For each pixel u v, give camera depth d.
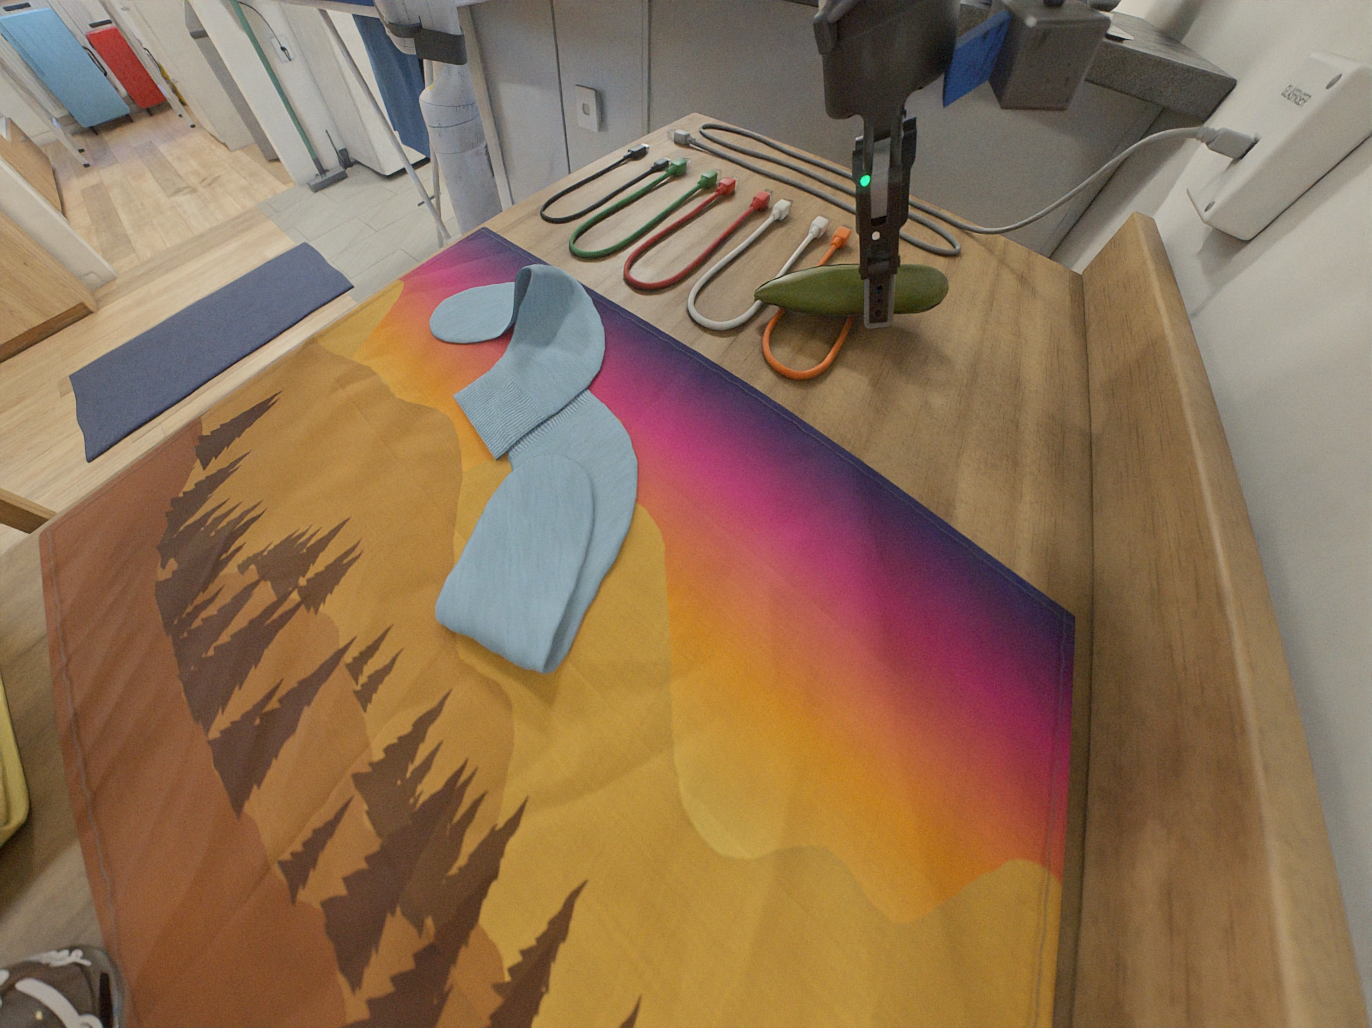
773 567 0.193
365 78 1.827
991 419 0.250
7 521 0.935
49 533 0.191
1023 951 0.121
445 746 0.152
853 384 0.260
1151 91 0.332
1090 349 0.290
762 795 0.147
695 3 0.693
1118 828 0.127
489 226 0.357
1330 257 0.169
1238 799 0.100
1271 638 0.118
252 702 0.155
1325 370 0.152
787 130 0.731
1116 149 0.453
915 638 0.177
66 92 2.697
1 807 0.126
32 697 0.151
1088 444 0.243
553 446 0.223
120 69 2.870
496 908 0.128
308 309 1.533
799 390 0.255
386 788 0.143
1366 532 0.119
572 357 0.254
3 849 0.124
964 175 0.589
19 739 0.143
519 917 0.127
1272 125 0.203
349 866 0.130
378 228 1.891
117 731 0.146
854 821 0.142
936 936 0.124
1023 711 0.161
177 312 1.540
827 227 0.373
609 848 0.138
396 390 0.248
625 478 0.214
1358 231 0.160
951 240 0.372
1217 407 0.180
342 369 0.258
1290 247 0.192
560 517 0.199
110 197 2.226
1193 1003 0.089
